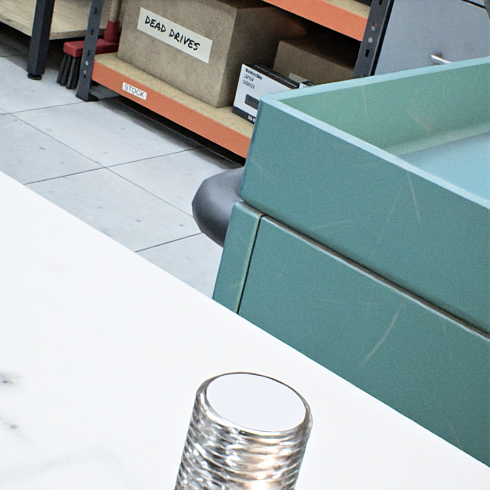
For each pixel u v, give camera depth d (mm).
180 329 254
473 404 334
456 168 436
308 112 380
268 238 369
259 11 2549
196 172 2503
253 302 379
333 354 362
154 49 2673
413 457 229
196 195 466
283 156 359
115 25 2835
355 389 247
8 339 236
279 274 370
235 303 384
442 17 2076
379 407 243
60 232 283
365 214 345
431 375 341
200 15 2563
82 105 2718
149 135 2638
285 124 356
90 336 243
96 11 2688
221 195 457
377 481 219
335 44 2644
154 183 2403
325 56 2538
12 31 3103
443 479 224
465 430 338
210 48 2561
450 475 226
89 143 2521
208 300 268
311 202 356
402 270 340
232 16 2504
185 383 235
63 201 2234
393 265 342
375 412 241
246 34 2551
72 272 266
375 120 415
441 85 441
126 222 2210
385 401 353
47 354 234
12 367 227
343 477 218
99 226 2171
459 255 327
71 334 243
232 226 378
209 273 2095
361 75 2473
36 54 2774
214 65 2563
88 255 275
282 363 250
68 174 2353
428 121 446
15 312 246
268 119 360
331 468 220
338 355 361
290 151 357
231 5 2510
